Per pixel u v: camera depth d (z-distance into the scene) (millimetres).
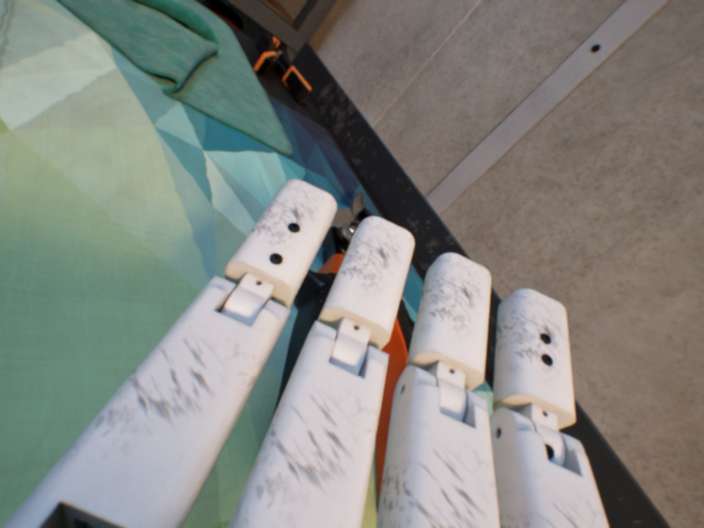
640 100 389
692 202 347
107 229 148
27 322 108
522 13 493
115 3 292
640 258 365
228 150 259
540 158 444
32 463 89
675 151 362
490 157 482
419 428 62
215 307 64
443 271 89
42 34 205
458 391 72
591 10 437
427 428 61
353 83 684
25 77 174
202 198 203
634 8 405
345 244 234
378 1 681
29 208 132
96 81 210
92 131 180
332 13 765
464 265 90
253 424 134
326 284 181
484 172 485
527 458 65
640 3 402
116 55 244
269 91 418
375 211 381
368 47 676
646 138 379
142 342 127
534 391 76
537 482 62
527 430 70
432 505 52
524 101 467
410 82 598
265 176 268
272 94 418
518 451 67
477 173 490
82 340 115
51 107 172
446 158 528
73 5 246
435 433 61
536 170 444
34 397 97
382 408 175
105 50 239
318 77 524
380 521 57
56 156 155
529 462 65
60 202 142
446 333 77
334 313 75
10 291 110
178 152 217
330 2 707
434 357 76
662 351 341
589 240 396
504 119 482
